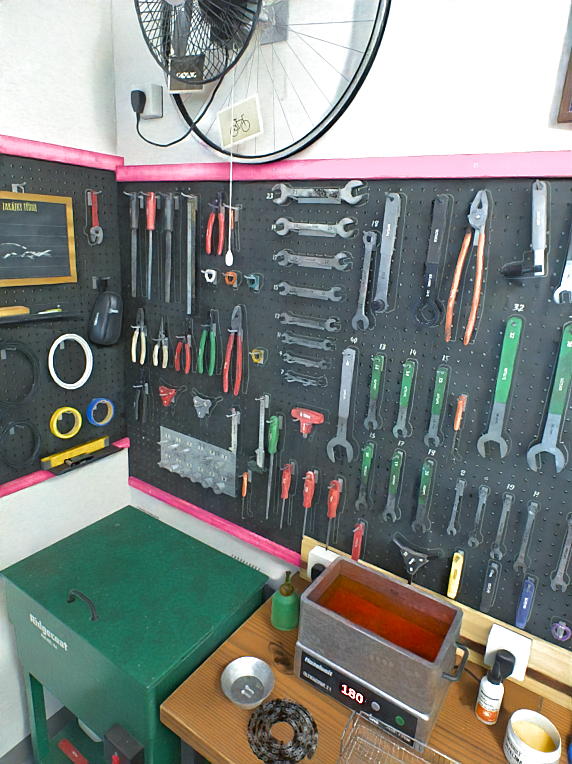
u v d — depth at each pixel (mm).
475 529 1089
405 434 1137
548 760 906
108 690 1141
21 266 1326
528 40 892
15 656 1603
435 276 1019
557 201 899
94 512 1756
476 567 1132
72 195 1427
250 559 1582
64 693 1304
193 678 1090
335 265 1151
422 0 975
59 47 1335
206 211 1362
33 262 1351
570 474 981
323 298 1211
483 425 1057
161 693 1081
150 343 1606
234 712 1018
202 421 1544
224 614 1243
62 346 1494
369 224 1107
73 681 1259
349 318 1183
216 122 1309
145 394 1635
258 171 1225
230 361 1426
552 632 1041
